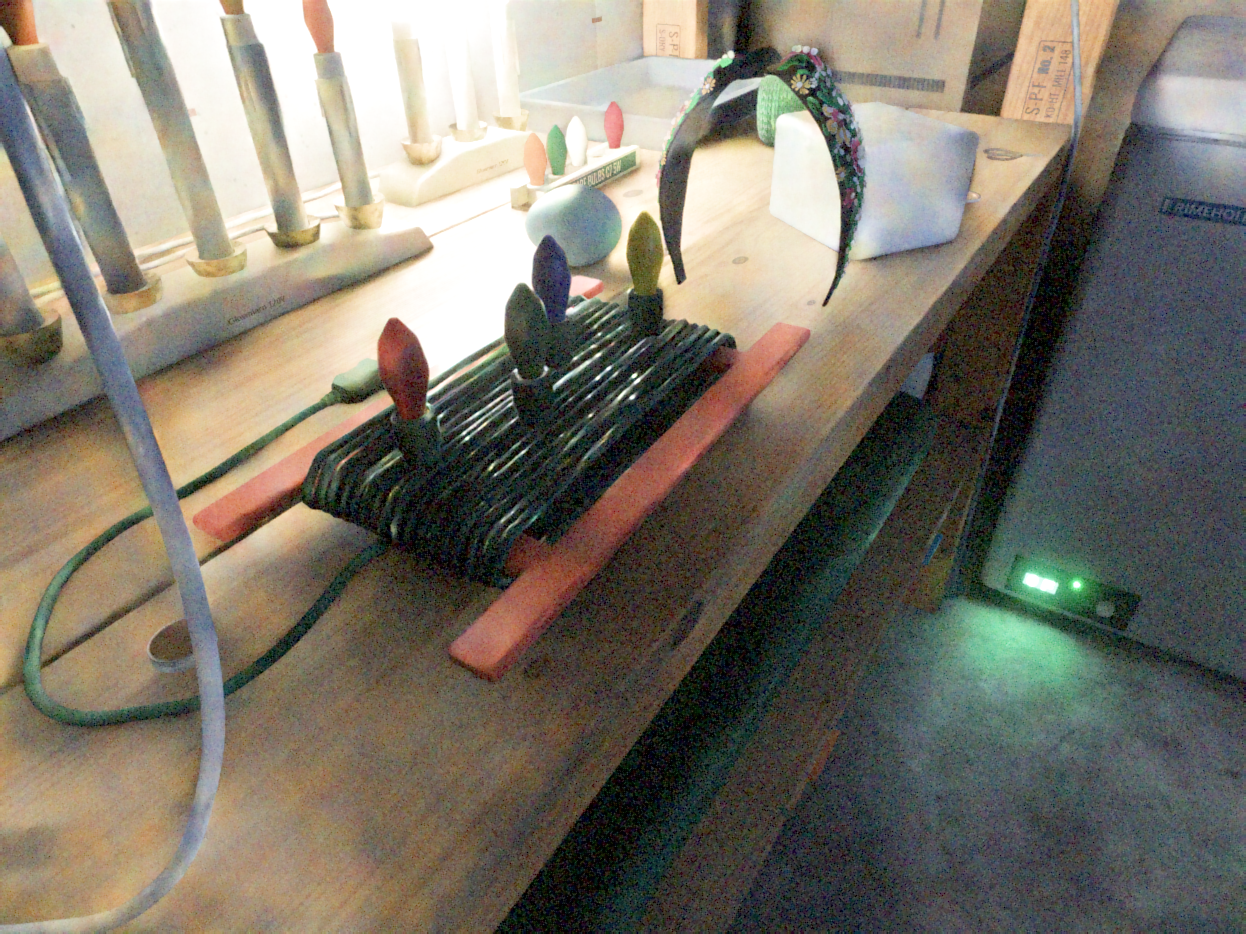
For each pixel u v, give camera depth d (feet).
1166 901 3.340
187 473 1.356
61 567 1.173
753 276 1.967
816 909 3.348
